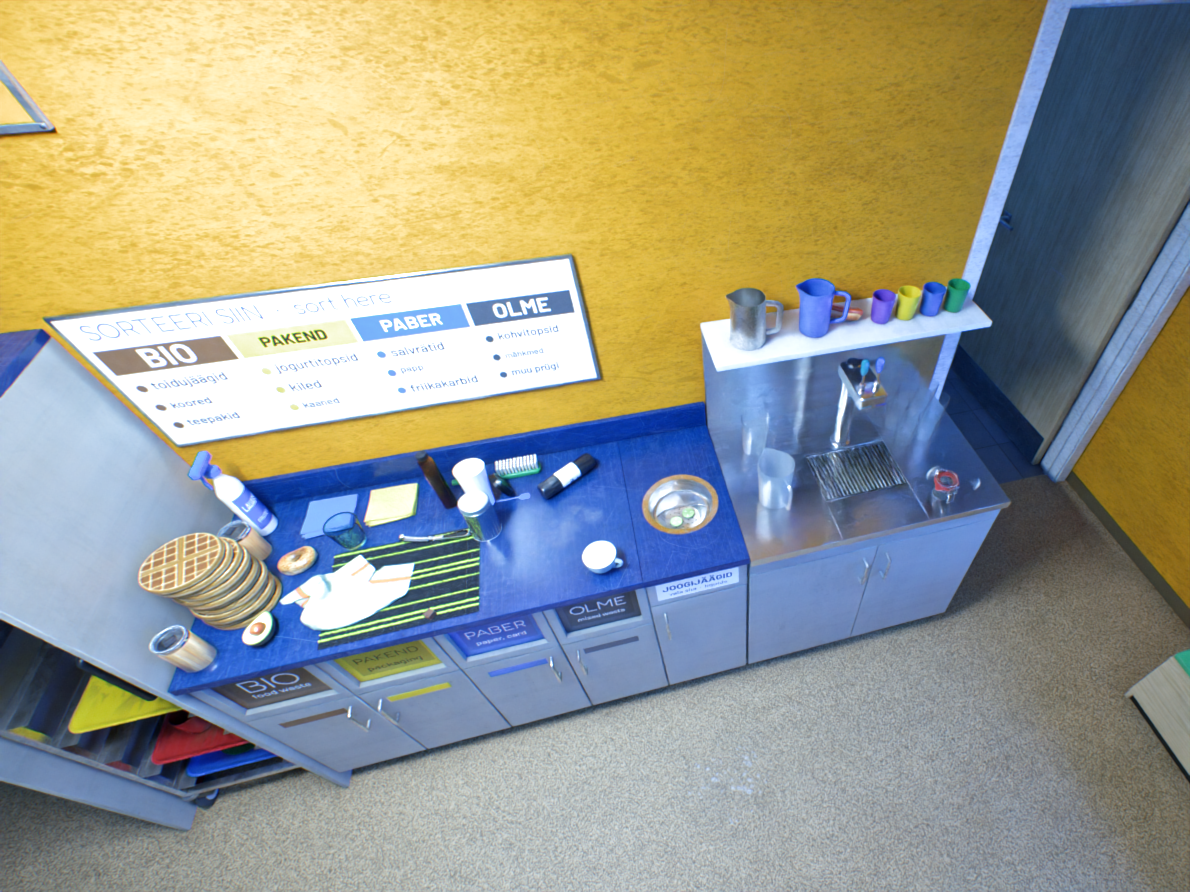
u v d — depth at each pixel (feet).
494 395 5.910
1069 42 8.061
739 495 6.348
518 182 4.589
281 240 4.438
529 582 5.528
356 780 7.129
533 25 3.919
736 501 6.293
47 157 3.743
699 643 6.959
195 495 5.578
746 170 5.001
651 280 5.506
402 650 5.506
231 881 6.449
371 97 3.964
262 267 4.537
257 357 4.985
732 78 4.466
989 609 8.788
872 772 7.280
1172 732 7.220
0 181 3.766
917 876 6.579
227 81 3.712
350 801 6.980
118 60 3.515
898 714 7.750
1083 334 8.938
